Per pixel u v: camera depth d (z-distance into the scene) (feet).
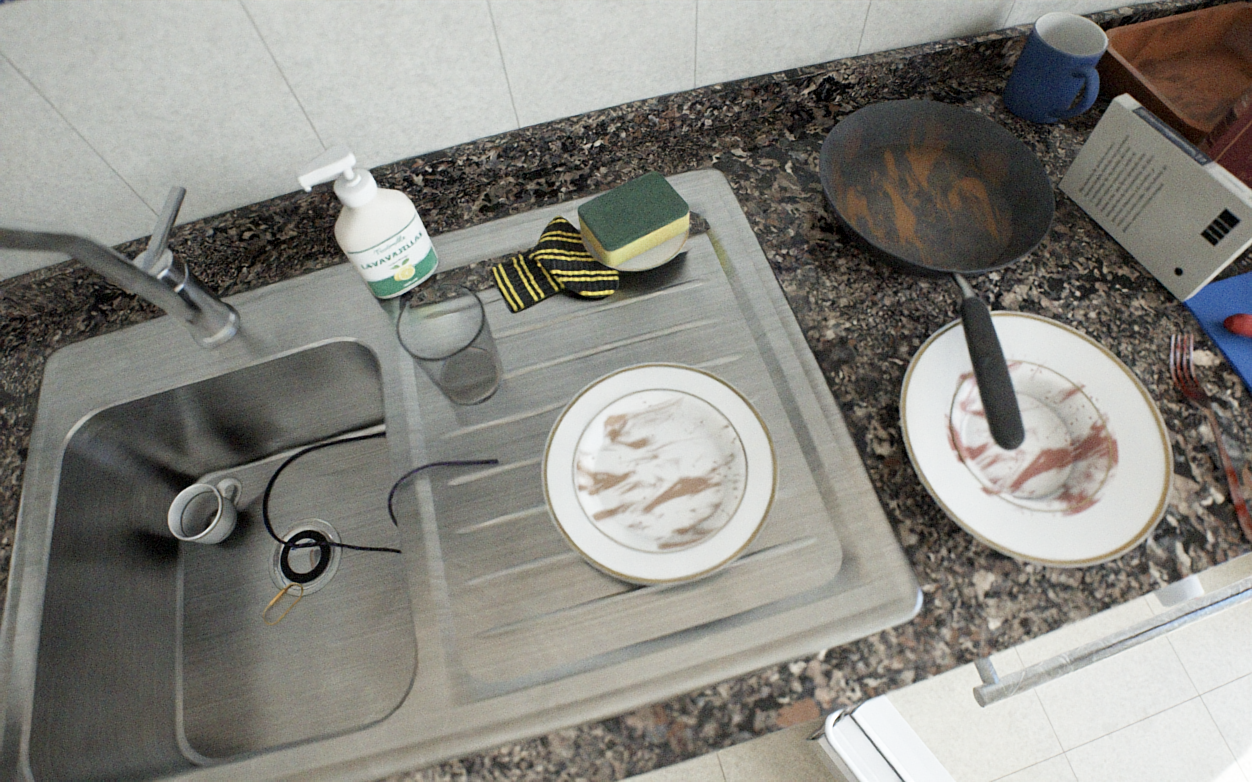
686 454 1.817
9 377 2.112
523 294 2.109
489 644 1.637
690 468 1.797
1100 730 3.888
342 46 1.814
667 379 1.885
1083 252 2.069
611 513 1.753
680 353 1.995
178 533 2.218
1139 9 2.419
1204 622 4.129
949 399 1.751
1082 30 2.198
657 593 1.673
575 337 2.044
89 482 2.032
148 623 2.096
